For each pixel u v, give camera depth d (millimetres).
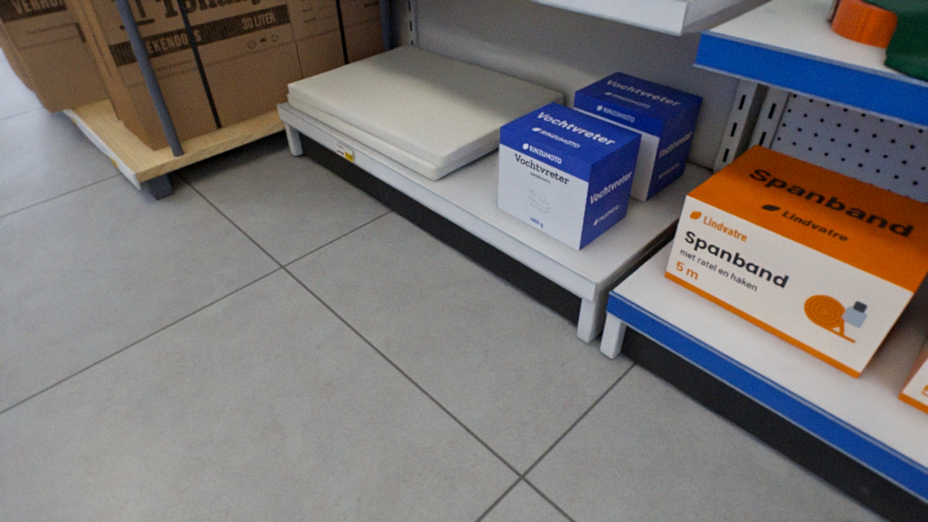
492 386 823
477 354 871
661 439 749
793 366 666
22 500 691
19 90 1760
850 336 631
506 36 1238
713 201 696
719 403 754
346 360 865
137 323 934
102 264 1060
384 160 1074
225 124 1326
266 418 784
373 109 1122
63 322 938
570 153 777
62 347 894
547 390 815
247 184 1282
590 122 853
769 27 629
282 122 1353
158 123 1216
